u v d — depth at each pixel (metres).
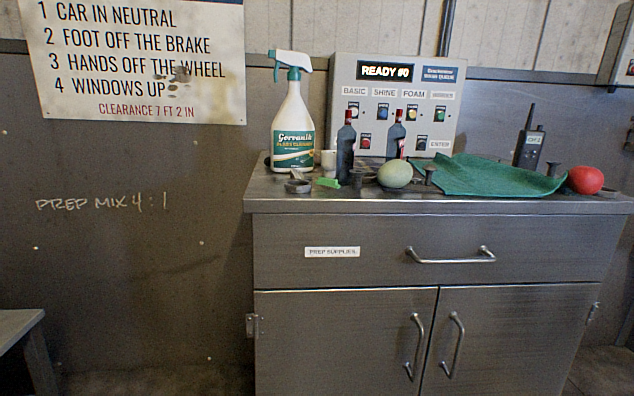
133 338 1.217
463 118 1.081
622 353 1.462
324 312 0.660
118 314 1.178
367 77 0.893
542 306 0.718
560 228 0.656
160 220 1.081
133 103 0.950
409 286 0.669
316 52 0.967
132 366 1.257
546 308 0.721
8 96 0.917
